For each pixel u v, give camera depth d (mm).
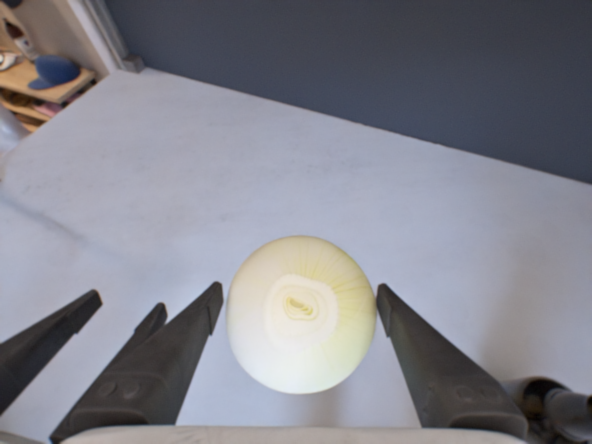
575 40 445
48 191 628
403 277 509
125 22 772
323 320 133
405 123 670
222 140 701
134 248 550
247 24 638
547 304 479
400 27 525
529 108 543
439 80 568
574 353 439
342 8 539
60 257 543
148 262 534
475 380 91
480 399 85
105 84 833
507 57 496
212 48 725
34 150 696
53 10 1427
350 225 567
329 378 137
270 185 624
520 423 82
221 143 695
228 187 623
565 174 612
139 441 69
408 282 504
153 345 105
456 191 606
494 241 542
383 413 404
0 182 644
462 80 552
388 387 421
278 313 134
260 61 698
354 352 137
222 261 532
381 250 537
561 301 481
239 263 529
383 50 567
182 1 659
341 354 134
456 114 607
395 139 691
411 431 72
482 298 486
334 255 148
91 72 1655
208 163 662
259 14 610
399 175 632
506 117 571
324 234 557
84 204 607
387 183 620
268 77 725
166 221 580
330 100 704
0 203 613
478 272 511
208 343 457
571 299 482
